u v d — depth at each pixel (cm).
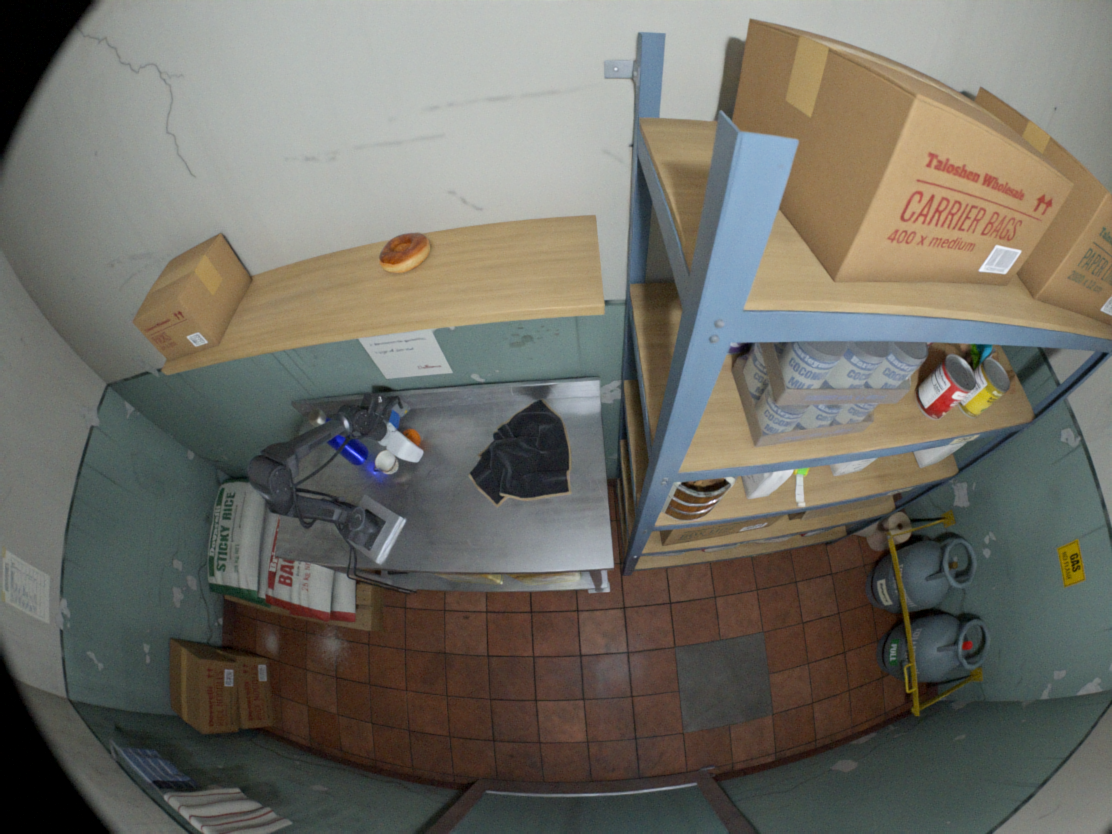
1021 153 18.1
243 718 97.1
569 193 65.0
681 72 46.3
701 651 155.1
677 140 46.5
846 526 170.9
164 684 72.6
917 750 83.6
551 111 51.2
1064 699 48.3
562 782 123.1
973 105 23.9
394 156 53.0
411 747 125.5
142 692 55.6
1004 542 105.9
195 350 53.7
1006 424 65.7
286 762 87.1
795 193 34.2
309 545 91.5
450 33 37.2
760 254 26.0
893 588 139.3
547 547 95.5
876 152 22.1
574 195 65.4
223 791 36.2
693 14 37.8
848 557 174.3
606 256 78.3
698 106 51.4
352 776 98.5
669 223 38.6
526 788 113.9
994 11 21.0
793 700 140.3
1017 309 33.4
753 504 95.1
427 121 49.0
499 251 63.8
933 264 31.0
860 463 91.4
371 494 100.6
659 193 41.7
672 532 109.0
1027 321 32.7
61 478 46.3
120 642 56.3
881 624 155.0
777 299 30.8
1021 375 100.5
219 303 54.2
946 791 49.0
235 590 123.1
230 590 122.4
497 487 102.7
